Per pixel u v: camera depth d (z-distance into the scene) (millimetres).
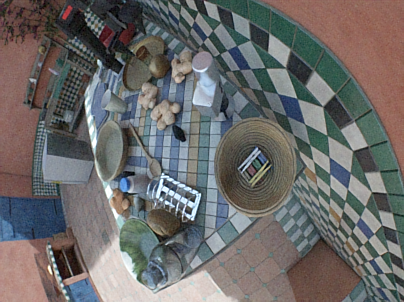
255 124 319
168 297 1169
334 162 238
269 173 341
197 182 419
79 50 1618
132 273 376
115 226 1537
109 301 1533
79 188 2033
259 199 323
